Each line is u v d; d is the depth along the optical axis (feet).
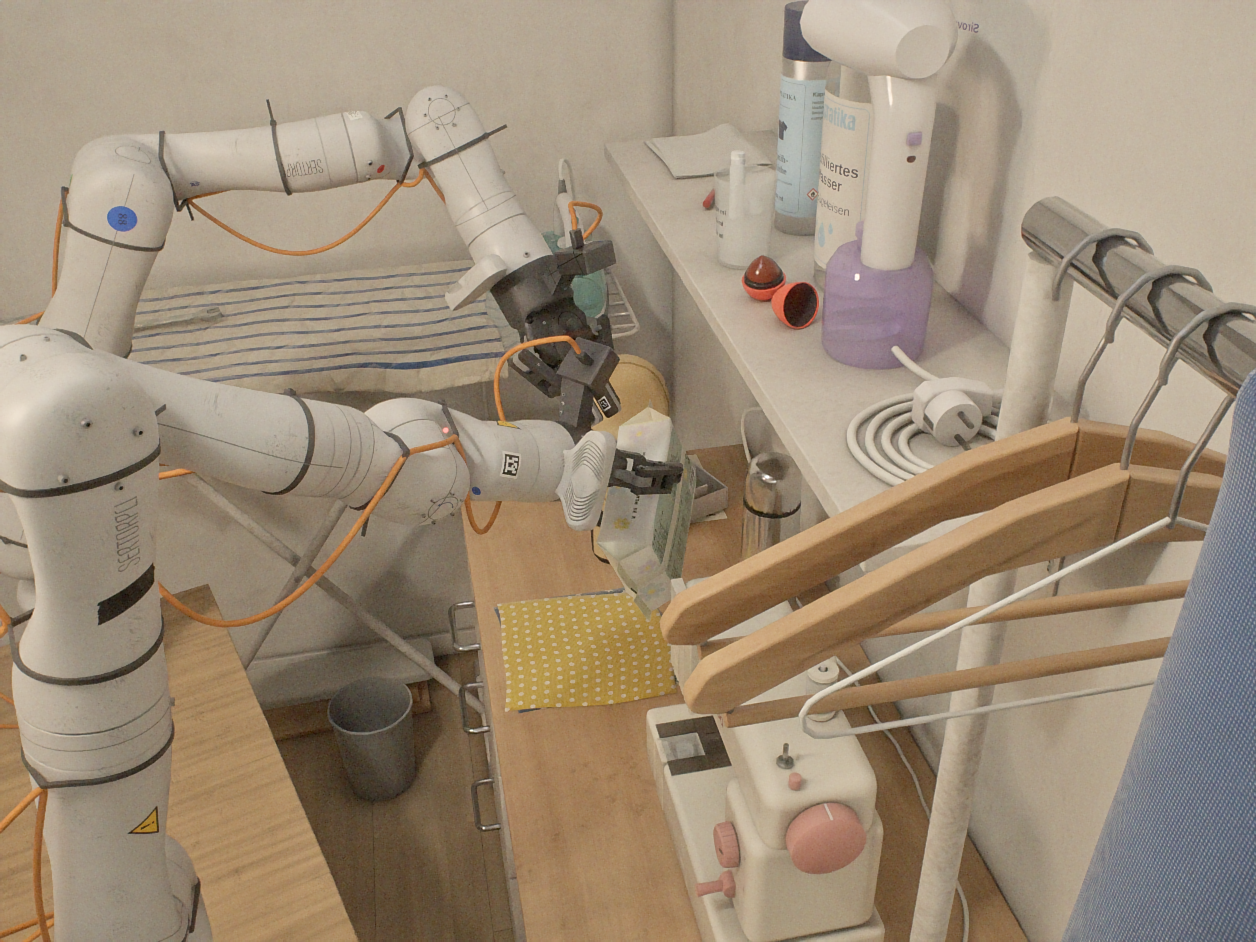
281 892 4.072
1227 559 1.258
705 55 5.860
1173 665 1.351
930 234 3.596
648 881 3.721
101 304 3.752
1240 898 1.254
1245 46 2.184
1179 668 1.335
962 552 1.588
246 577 7.744
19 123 6.043
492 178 3.870
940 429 2.728
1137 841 1.404
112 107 6.093
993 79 3.107
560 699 4.421
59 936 2.694
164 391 2.477
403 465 2.871
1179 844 1.332
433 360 5.665
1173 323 1.390
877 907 3.623
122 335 3.873
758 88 5.087
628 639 4.707
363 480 2.824
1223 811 1.268
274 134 3.754
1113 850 1.455
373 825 7.081
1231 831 1.257
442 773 7.426
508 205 3.877
